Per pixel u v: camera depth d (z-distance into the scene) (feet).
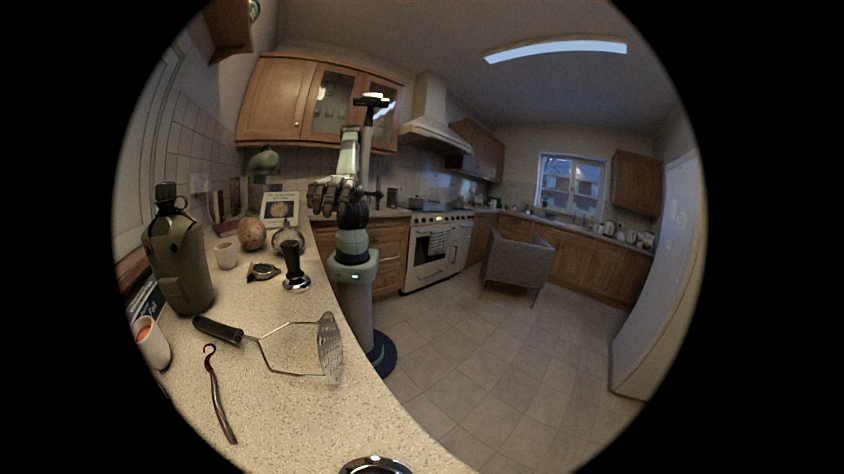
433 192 7.551
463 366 2.745
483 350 3.152
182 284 0.241
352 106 3.653
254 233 1.069
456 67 4.474
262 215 1.771
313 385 0.337
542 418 0.924
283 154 3.693
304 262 1.201
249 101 2.000
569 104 3.942
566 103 4.003
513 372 2.325
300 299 0.780
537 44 1.878
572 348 2.341
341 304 2.337
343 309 2.331
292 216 2.020
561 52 1.741
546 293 5.332
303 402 0.256
